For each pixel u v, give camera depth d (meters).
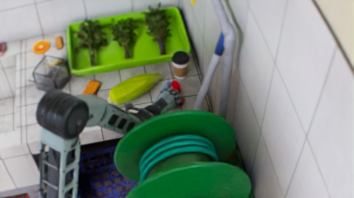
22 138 1.769
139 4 2.020
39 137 1.771
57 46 1.976
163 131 1.342
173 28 2.045
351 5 0.669
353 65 0.711
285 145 1.090
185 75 1.894
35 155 1.906
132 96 1.824
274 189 1.239
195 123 1.341
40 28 2.001
